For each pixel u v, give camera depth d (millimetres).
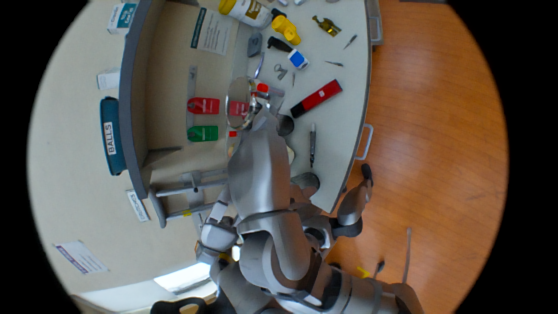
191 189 447
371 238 805
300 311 59
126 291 331
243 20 304
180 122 406
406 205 595
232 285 198
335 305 53
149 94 292
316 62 260
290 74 327
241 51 430
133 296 370
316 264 82
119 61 168
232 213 751
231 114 433
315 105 287
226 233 237
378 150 748
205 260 235
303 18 237
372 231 803
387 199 715
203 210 511
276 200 98
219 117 507
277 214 90
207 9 258
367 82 189
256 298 157
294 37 255
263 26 343
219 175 604
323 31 216
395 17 302
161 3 128
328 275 80
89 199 192
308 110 308
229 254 354
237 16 278
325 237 377
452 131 291
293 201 137
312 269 77
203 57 361
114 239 274
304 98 312
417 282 361
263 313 126
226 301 164
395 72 514
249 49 424
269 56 372
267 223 85
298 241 83
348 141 249
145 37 145
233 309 144
